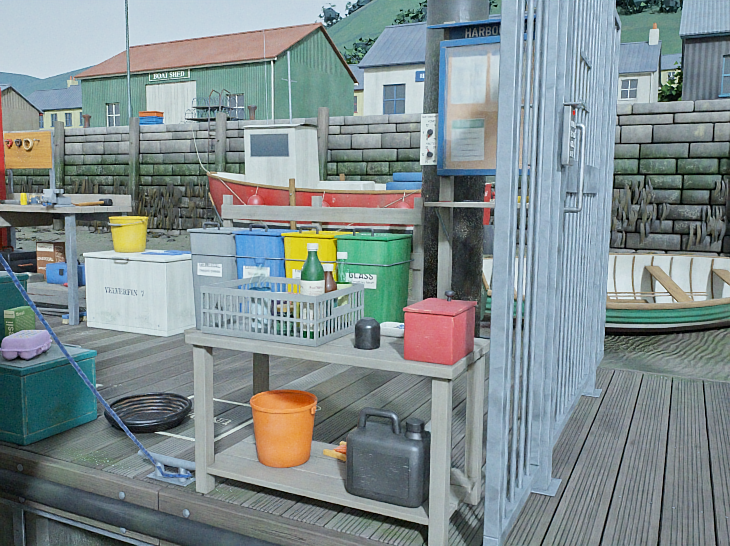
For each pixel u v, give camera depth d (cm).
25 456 243.2
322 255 400.9
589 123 284.3
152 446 254.0
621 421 288.9
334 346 195.4
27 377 251.7
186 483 220.8
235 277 438.0
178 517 211.7
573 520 199.9
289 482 202.8
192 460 241.3
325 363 381.9
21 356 260.0
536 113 185.5
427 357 177.4
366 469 190.5
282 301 197.4
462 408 304.1
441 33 417.9
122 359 385.3
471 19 414.3
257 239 419.7
